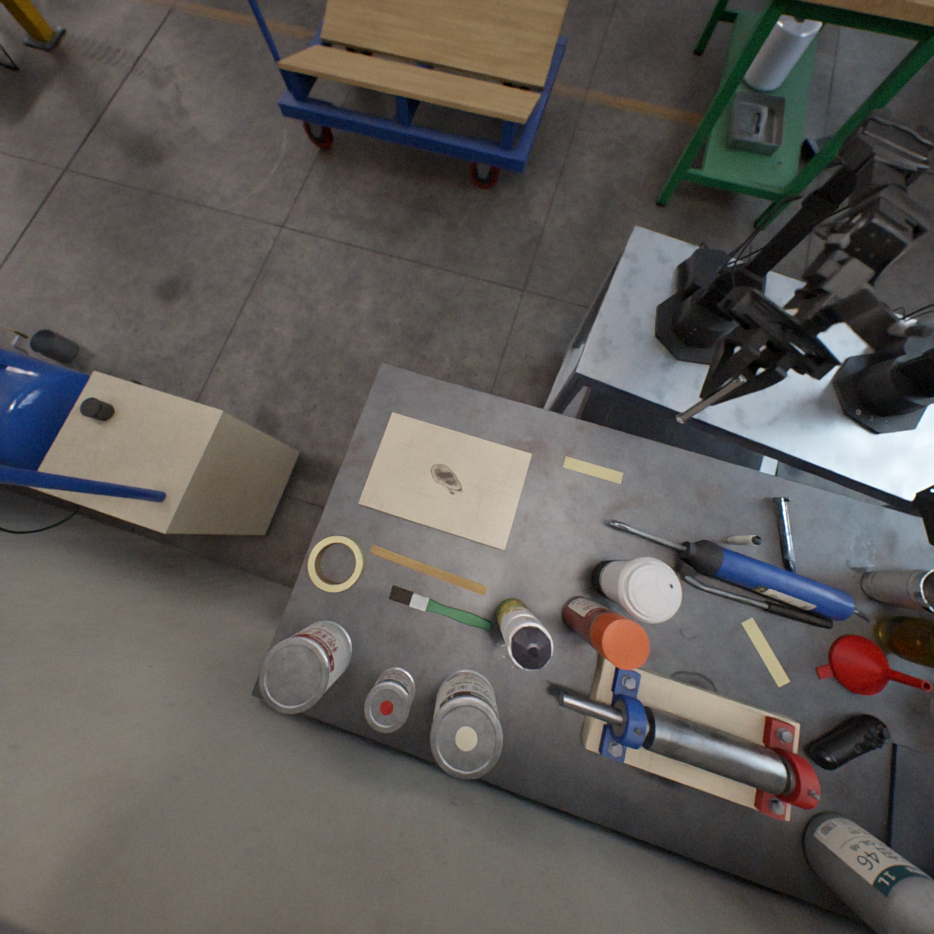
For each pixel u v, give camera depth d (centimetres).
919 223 38.3
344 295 181.8
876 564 71.0
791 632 68.7
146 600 97.9
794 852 61.5
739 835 62.1
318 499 160.6
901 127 52.3
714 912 54.6
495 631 69.4
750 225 187.1
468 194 193.6
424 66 180.6
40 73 215.9
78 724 51.8
